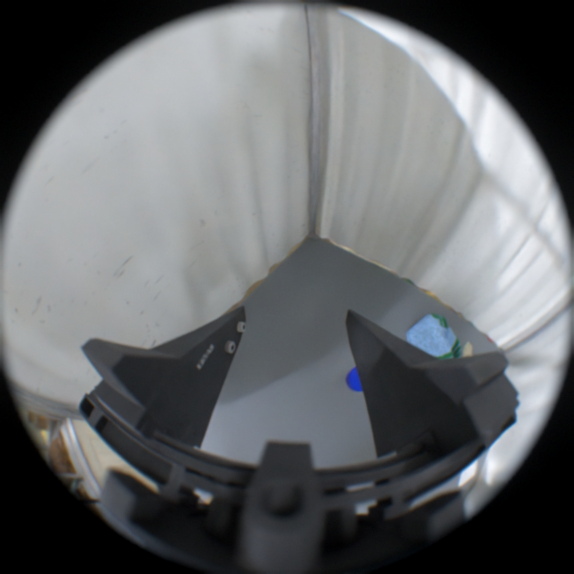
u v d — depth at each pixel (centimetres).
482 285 29.4
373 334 6.3
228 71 9.5
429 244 39.6
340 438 27.7
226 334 7.6
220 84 11.5
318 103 25.5
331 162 42.2
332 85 19.8
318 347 42.4
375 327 6.8
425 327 39.6
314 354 41.3
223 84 11.7
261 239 45.9
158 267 24.5
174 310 32.0
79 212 8.1
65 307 9.6
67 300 10.0
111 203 12.1
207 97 12.4
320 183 51.1
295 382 37.3
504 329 24.7
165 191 19.3
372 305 48.7
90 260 12.5
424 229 37.3
